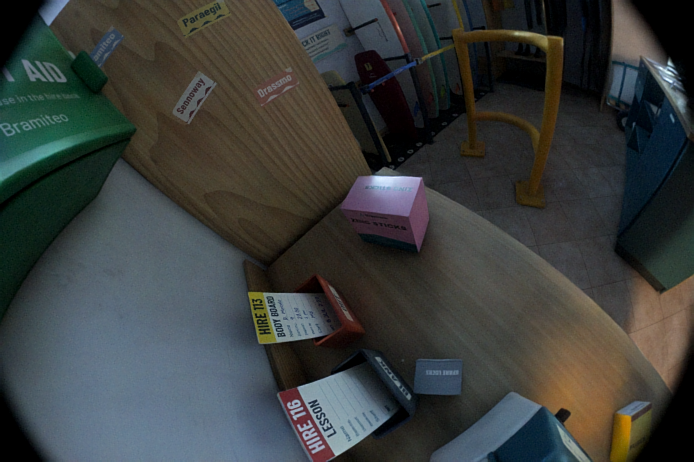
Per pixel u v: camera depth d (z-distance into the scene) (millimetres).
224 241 443
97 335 79
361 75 1593
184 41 181
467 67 900
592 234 629
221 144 332
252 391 195
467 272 271
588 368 92
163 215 281
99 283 108
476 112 1171
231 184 388
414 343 254
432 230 342
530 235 906
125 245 168
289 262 473
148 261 194
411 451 159
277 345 301
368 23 1107
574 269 644
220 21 189
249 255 518
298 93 348
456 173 1449
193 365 156
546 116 559
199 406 122
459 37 743
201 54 213
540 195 943
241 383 192
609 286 445
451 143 1661
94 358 64
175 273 231
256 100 318
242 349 245
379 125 2193
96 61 97
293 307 272
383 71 1343
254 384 207
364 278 357
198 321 212
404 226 278
